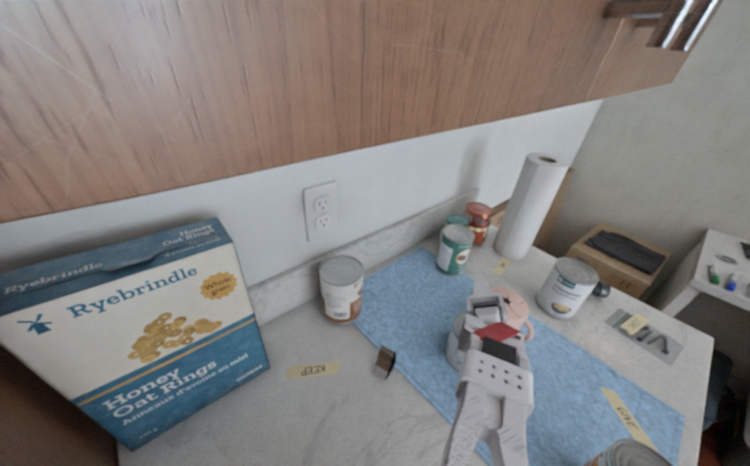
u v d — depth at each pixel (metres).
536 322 0.623
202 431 0.416
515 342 0.275
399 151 0.618
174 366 0.366
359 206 0.617
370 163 0.578
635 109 1.378
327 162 0.506
